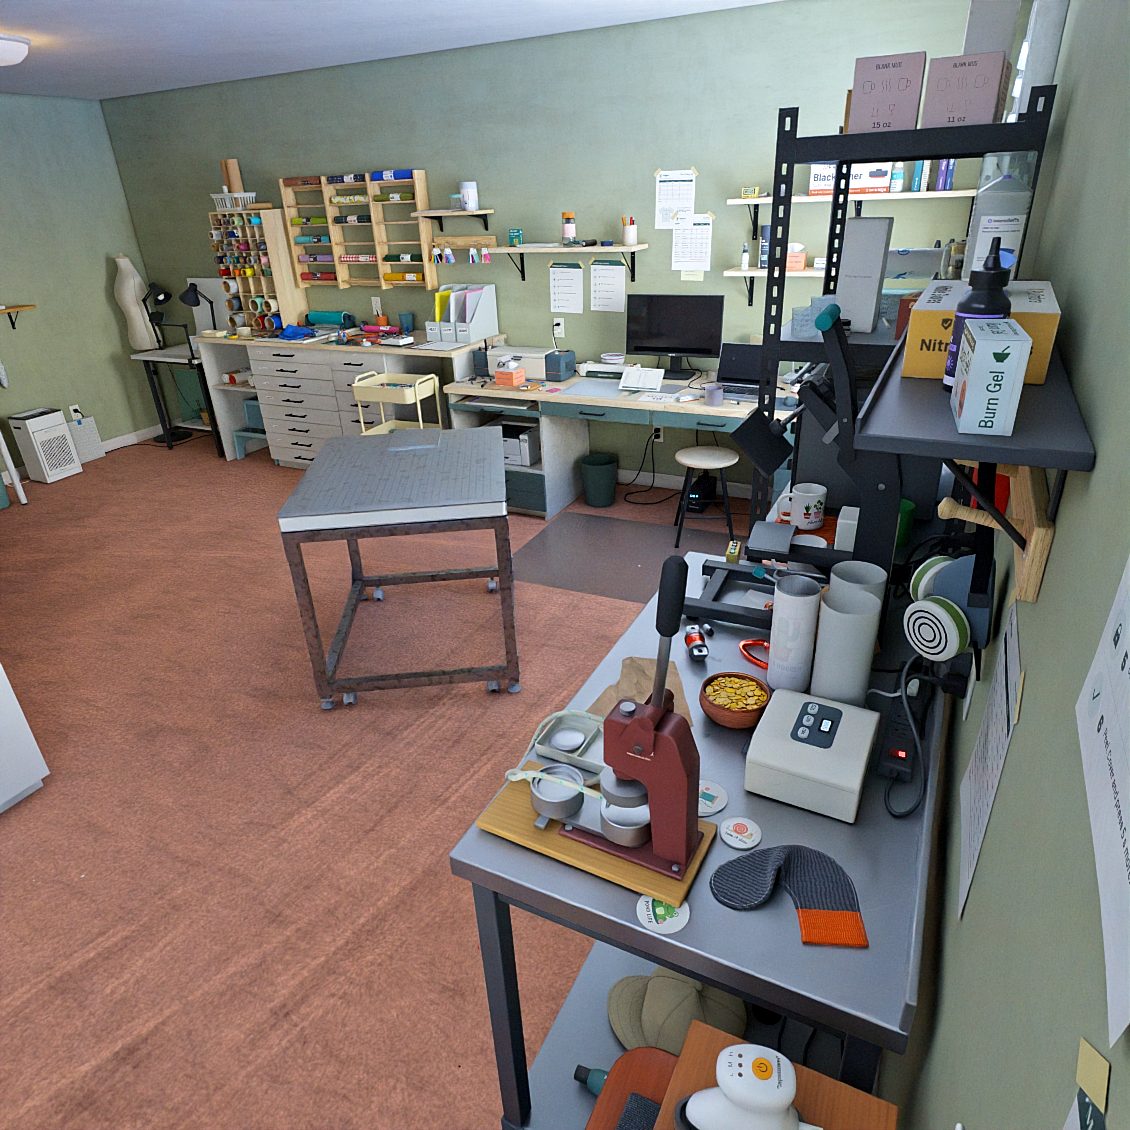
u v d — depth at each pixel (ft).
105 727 9.184
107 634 11.200
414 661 10.196
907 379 2.406
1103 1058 0.980
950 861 3.174
